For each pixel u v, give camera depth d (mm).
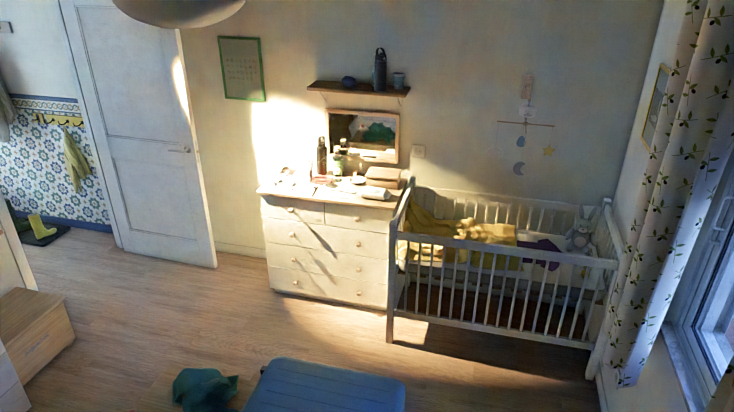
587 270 2638
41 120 3990
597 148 2996
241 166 3717
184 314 3451
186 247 3896
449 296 3632
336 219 3185
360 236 3197
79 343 3196
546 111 2975
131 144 3586
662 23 2558
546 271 2703
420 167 3351
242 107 3488
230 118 3553
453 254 2978
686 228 1561
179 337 3252
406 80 3107
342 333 3292
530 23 2779
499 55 2899
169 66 3198
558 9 2711
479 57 2933
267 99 3411
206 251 3852
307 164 3311
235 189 3828
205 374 2214
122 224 3991
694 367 1757
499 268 2867
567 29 2745
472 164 3247
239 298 3607
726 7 1356
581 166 3071
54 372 2979
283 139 3521
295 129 3461
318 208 3182
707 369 1675
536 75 2897
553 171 3131
